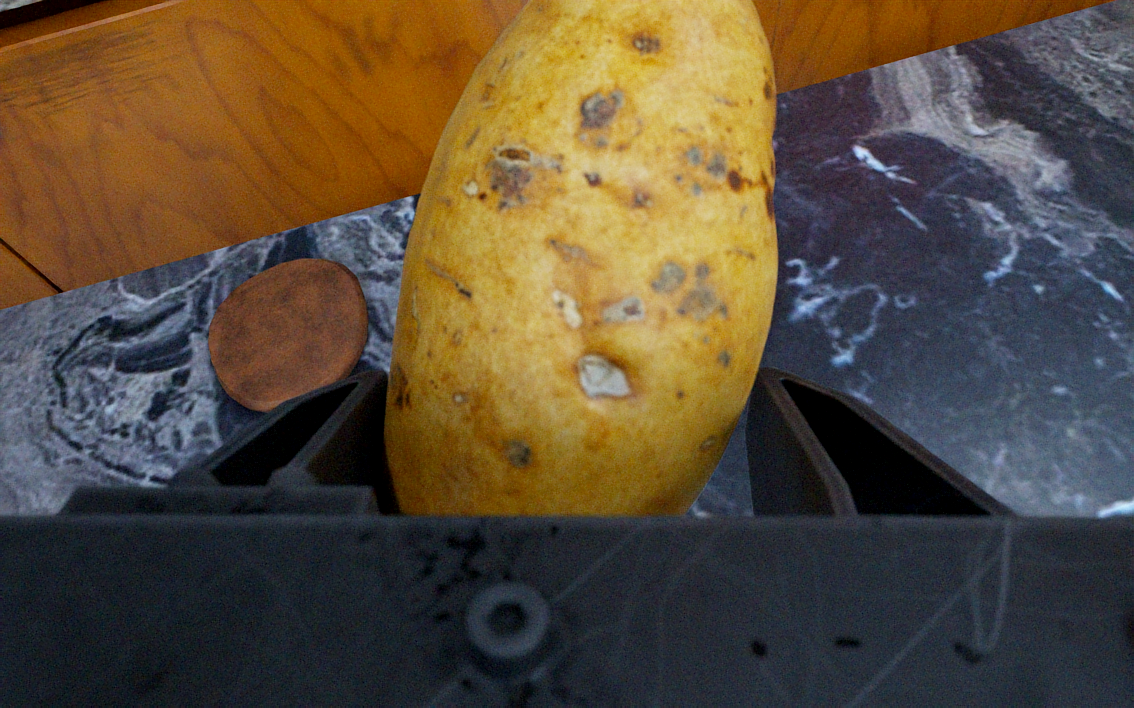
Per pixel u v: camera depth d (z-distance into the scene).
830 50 0.602
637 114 0.092
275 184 0.549
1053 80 0.378
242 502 0.058
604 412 0.092
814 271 0.339
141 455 0.326
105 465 0.325
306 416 0.111
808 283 0.336
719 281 0.094
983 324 0.319
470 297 0.095
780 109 0.385
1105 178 0.348
